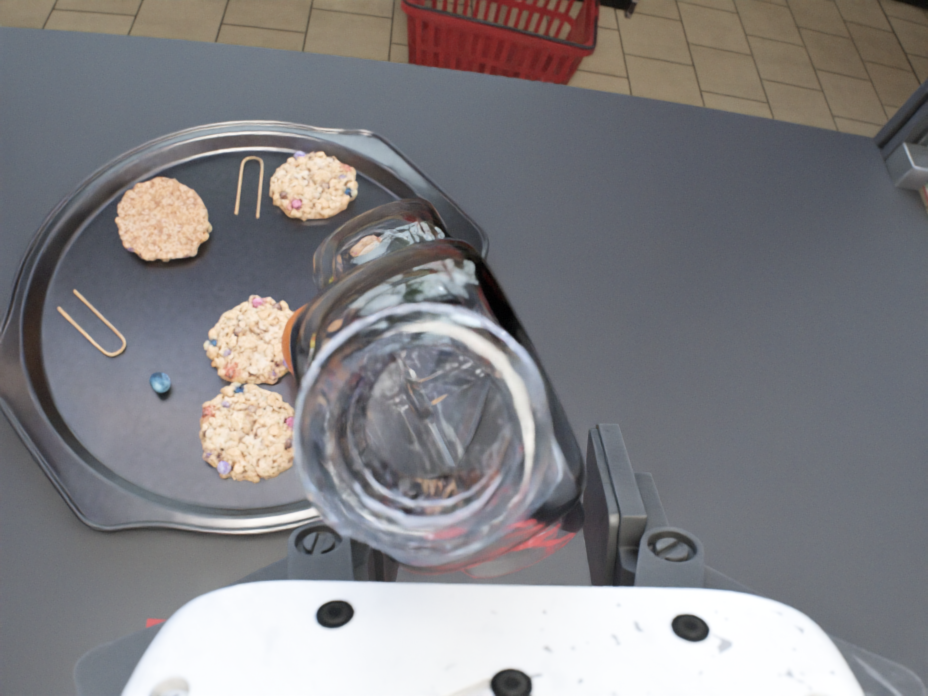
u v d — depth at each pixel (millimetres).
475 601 99
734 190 728
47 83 634
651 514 149
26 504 460
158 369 524
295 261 590
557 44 1550
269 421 504
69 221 557
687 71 1968
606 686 84
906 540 570
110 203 584
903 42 2303
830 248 715
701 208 706
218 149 628
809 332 656
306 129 642
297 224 608
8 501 459
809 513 566
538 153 700
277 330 541
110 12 1684
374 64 719
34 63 643
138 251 554
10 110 612
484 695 83
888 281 710
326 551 132
